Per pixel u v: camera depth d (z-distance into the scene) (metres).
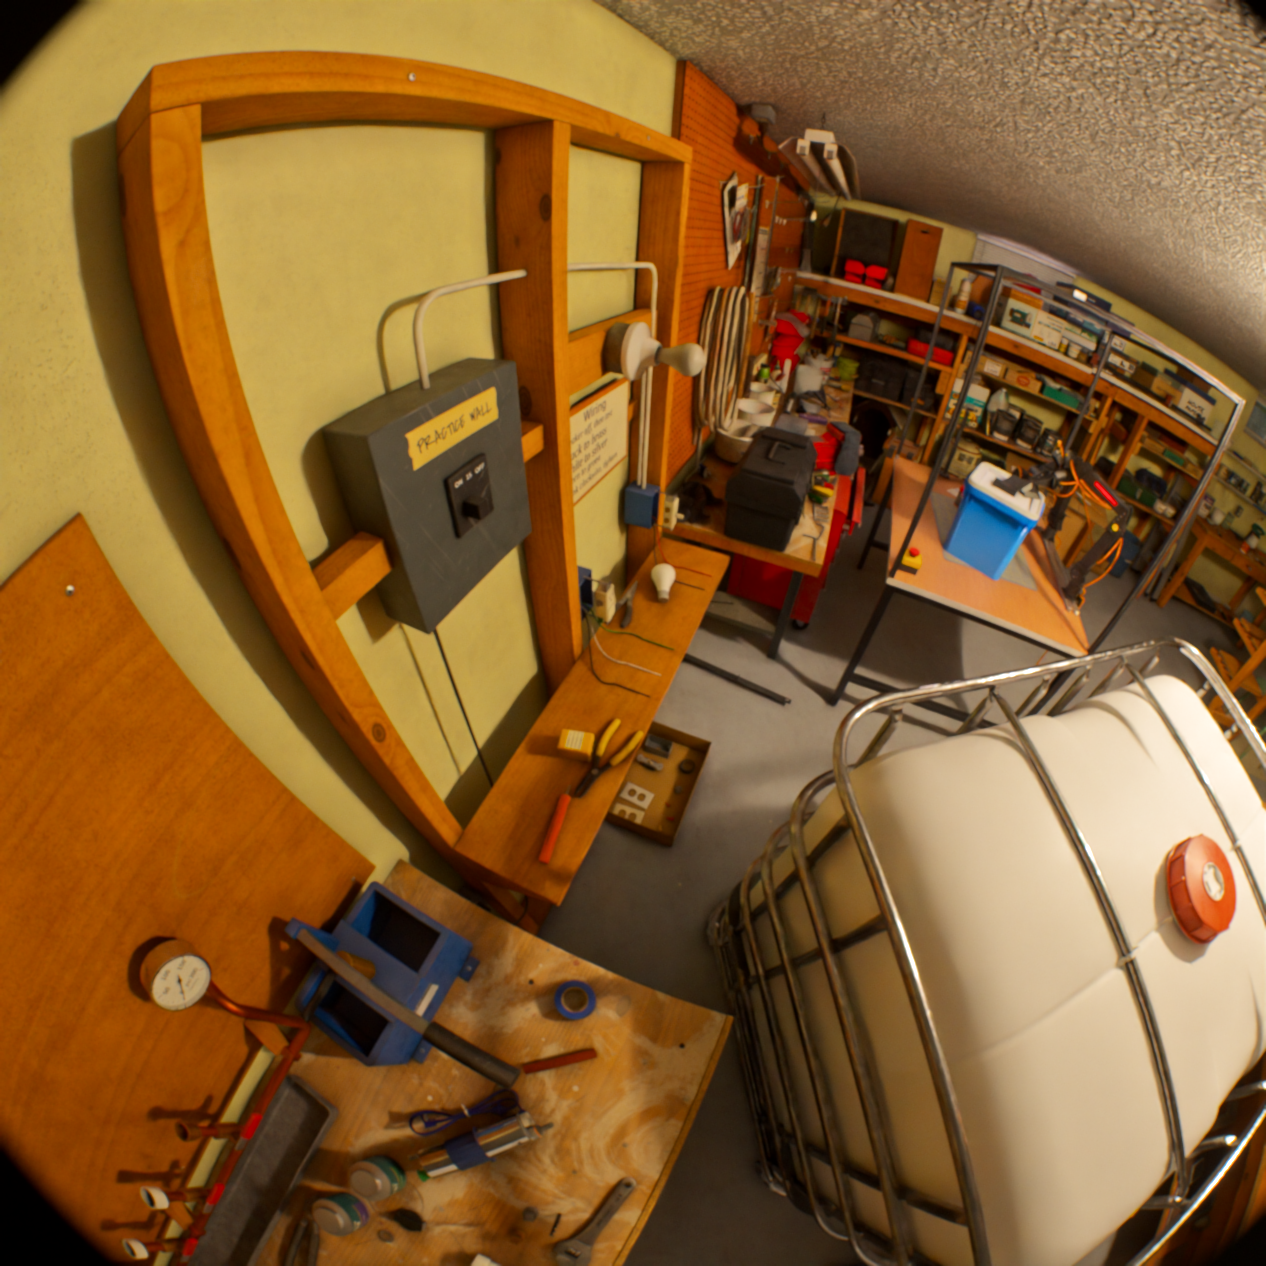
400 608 0.545
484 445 0.546
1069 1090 0.280
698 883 1.550
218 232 0.212
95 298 0.142
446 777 0.837
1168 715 0.703
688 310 1.194
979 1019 0.388
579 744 0.856
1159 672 2.395
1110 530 1.344
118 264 0.146
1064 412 2.956
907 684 2.244
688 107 0.734
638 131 0.531
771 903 0.849
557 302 0.560
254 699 0.411
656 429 1.133
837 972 0.583
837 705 2.136
